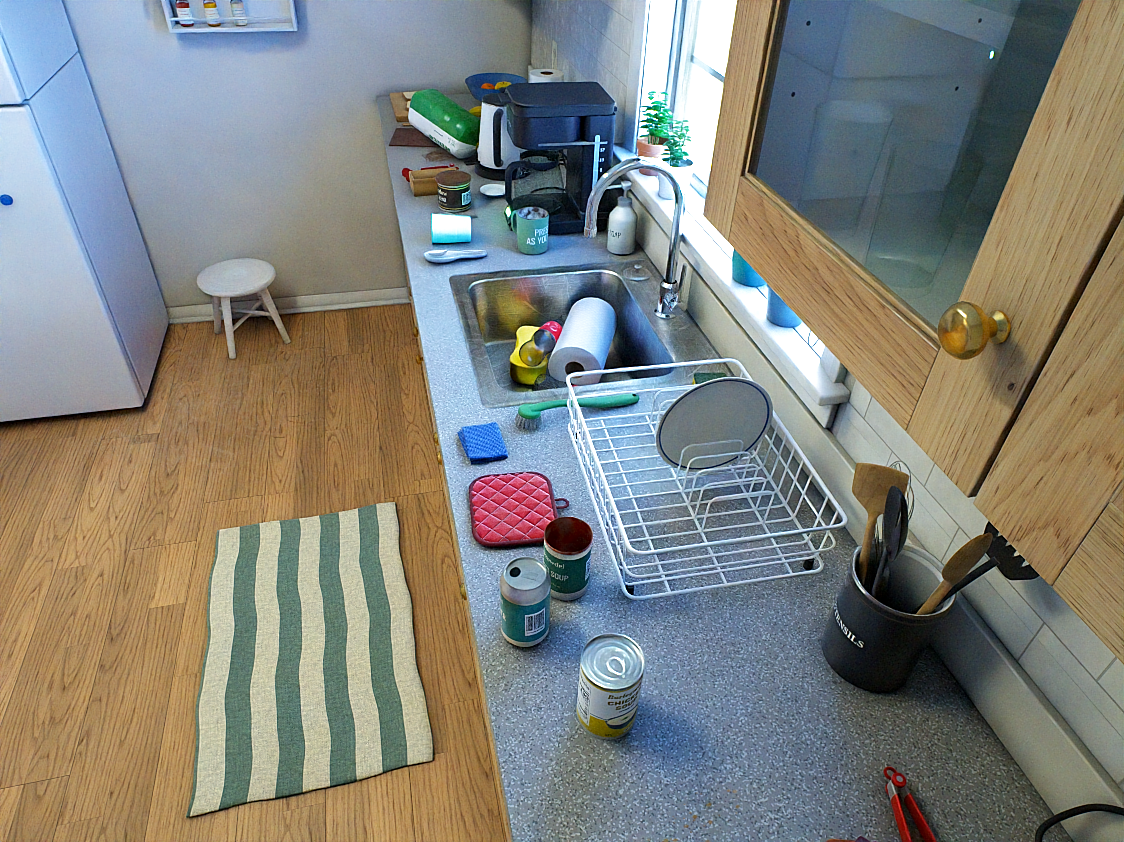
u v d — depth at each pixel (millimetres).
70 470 2552
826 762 899
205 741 1823
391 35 2828
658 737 916
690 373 1524
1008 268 434
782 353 1251
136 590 2174
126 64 2682
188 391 2918
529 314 1883
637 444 1347
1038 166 406
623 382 1491
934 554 1020
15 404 2640
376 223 3259
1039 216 409
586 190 1945
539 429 1371
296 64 2811
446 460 1296
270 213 3124
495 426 1355
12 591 2156
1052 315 409
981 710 952
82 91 2568
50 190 2250
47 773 1758
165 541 2322
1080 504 407
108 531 2345
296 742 1832
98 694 1917
